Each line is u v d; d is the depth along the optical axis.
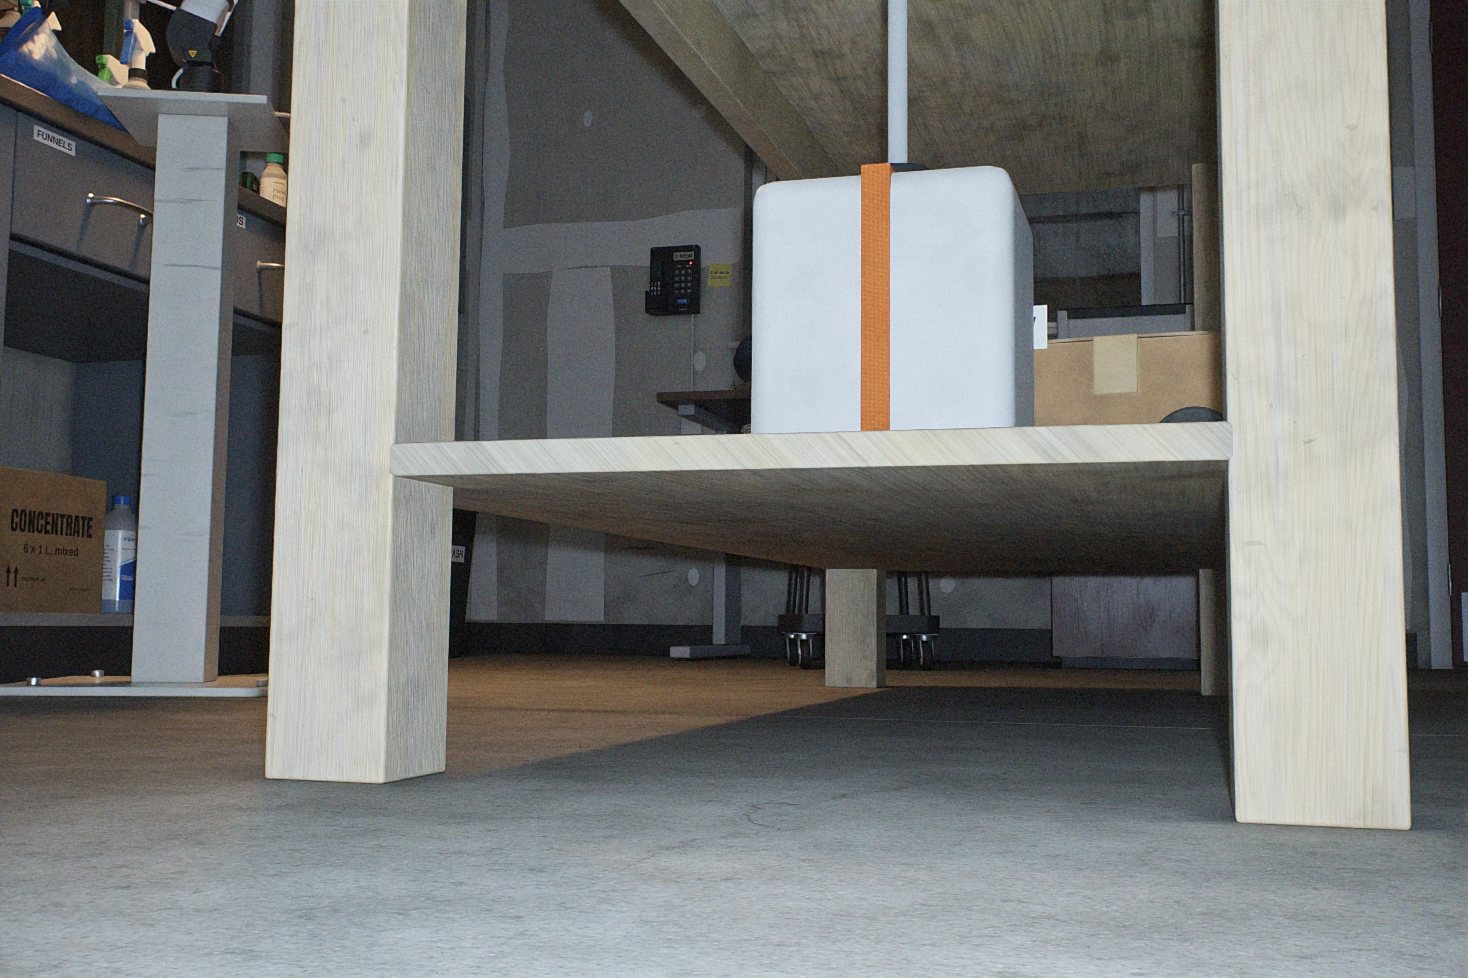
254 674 2.871
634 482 1.027
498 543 5.149
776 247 1.265
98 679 2.265
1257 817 0.828
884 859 0.689
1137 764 1.182
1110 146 2.405
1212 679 2.403
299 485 1.018
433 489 1.053
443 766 1.060
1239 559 0.843
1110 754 1.272
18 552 2.581
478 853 0.694
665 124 5.119
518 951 0.489
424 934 0.514
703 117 5.082
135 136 2.361
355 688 0.992
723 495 1.124
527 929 0.524
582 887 0.608
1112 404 1.640
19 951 0.481
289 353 1.030
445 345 1.073
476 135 5.254
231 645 2.885
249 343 3.050
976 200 1.220
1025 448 0.883
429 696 1.042
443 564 1.065
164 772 1.040
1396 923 0.551
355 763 0.987
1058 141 2.383
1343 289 0.841
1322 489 0.834
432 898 0.580
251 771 1.054
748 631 4.867
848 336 1.240
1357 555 0.826
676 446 0.944
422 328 1.041
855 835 0.766
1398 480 0.824
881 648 2.603
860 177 1.255
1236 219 0.861
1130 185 2.616
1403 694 0.813
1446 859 0.707
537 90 5.269
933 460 0.897
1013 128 2.323
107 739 1.315
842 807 0.883
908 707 1.966
